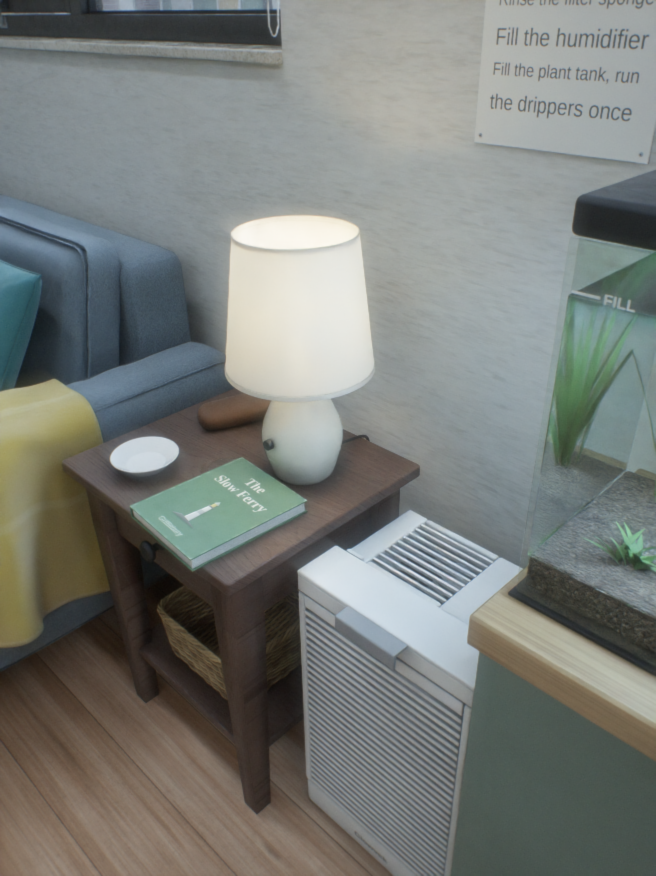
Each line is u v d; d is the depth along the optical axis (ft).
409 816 3.526
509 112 3.112
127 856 4.021
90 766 4.500
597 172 2.960
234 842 4.081
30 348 5.134
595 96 2.843
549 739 2.320
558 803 2.404
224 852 4.033
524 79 3.014
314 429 3.610
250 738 3.866
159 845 4.072
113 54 4.859
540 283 3.324
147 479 3.862
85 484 3.885
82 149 5.662
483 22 3.063
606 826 2.283
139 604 4.513
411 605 3.193
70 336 4.804
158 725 4.750
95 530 4.266
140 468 3.906
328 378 3.302
